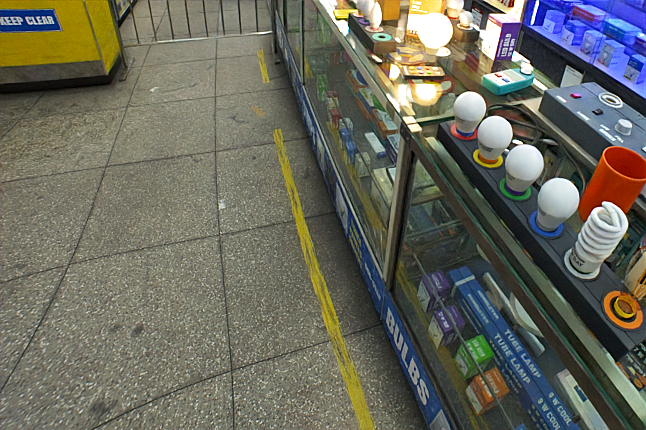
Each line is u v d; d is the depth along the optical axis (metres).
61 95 2.128
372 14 1.082
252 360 1.070
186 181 1.712
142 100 2.226
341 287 1.377
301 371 1.068
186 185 1.690
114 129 1.937
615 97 0.841
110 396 0.934
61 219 1.384
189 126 2.084
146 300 1.169
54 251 1.264
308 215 1.674
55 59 2.058
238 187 1.747
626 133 0.705
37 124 1.862
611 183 0.526
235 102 2.372
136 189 1.600
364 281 1.335
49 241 1.294
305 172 1.919
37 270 1.197
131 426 0.889
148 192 1.601
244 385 1.002
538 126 0.820
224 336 1.120
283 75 2.760
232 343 1.105
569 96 0.820
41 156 1.664
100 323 1.081
